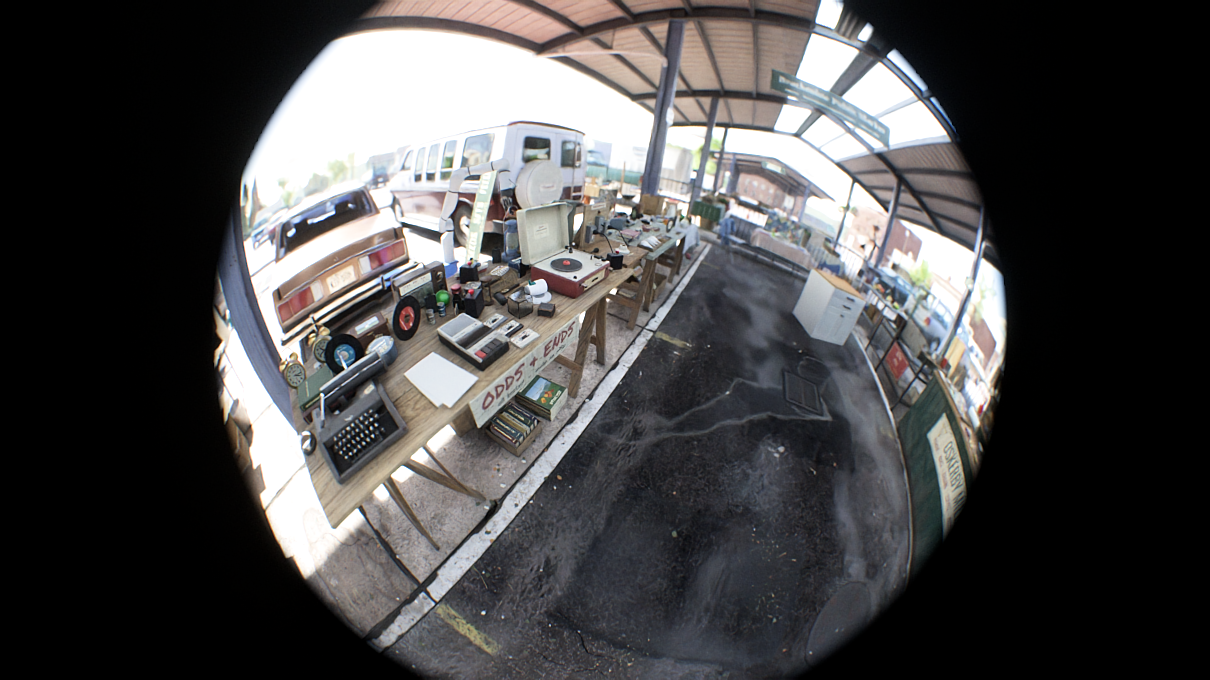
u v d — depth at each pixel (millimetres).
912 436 1191
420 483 1003
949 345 1887
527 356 902
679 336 2472
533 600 677
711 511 1148
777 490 1231
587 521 1070
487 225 3104
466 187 2940
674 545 987
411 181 3545
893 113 1682
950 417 674
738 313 3059
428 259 3196
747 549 932
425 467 689
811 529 953
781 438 1578
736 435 1597
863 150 4754
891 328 2251
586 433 1512
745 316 3027
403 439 533
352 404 468
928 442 894
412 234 4105
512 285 1245
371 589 358
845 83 2315
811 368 2328
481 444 1314
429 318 922
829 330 2792
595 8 2115
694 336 2508
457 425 1260
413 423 584
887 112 1800
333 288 1419
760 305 3384
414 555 665
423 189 3435
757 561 859
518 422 1351
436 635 333
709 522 1092
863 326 3724
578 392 1768
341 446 403
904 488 927
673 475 1336
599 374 1936
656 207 3185
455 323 880
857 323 3762
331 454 363
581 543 968
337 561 348
